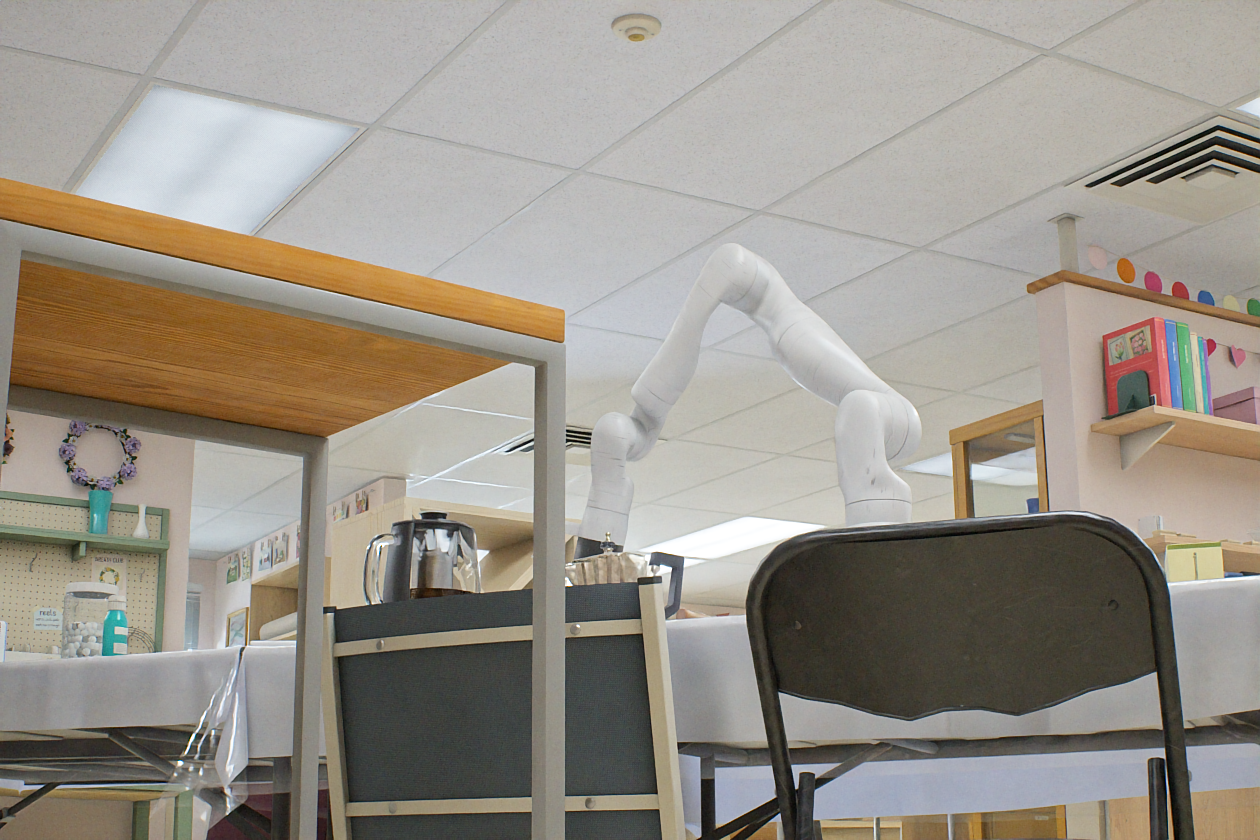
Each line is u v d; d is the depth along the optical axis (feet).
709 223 17.289
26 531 21.623
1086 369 16.586
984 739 11.084
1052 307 16.786
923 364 22.042
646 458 26.781
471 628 6.710
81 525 22.466
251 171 15.922
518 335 5.610
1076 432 16.326
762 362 21.911
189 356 5.833
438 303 5.439
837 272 18.704
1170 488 16.844
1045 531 5.748
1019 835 22.905
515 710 6.609
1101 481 16.359
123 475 22.785
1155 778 5.898
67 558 22.276
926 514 31.046
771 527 32.093
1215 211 16.871
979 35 13.432
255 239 5.070
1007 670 5.896
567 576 7.854
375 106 14.599
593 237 17.636
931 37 13.467
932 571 5.877
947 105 14.666
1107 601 5.766
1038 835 23.077
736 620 6.863
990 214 17.086
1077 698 6.249
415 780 6.809
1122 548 5.707
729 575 36.962
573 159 15.730
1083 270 18.668
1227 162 15.754
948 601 5.885
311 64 13.820
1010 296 19.496
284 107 14.577
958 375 22.534
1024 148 15.532
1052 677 5.870
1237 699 6.034
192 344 5.704
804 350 8.369
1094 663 5.832
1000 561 5.803
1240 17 13.103
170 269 4.874
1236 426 16.313
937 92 14.421
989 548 5.803
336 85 14.198
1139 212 17.029
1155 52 13.691
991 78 14.164
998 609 5.844
